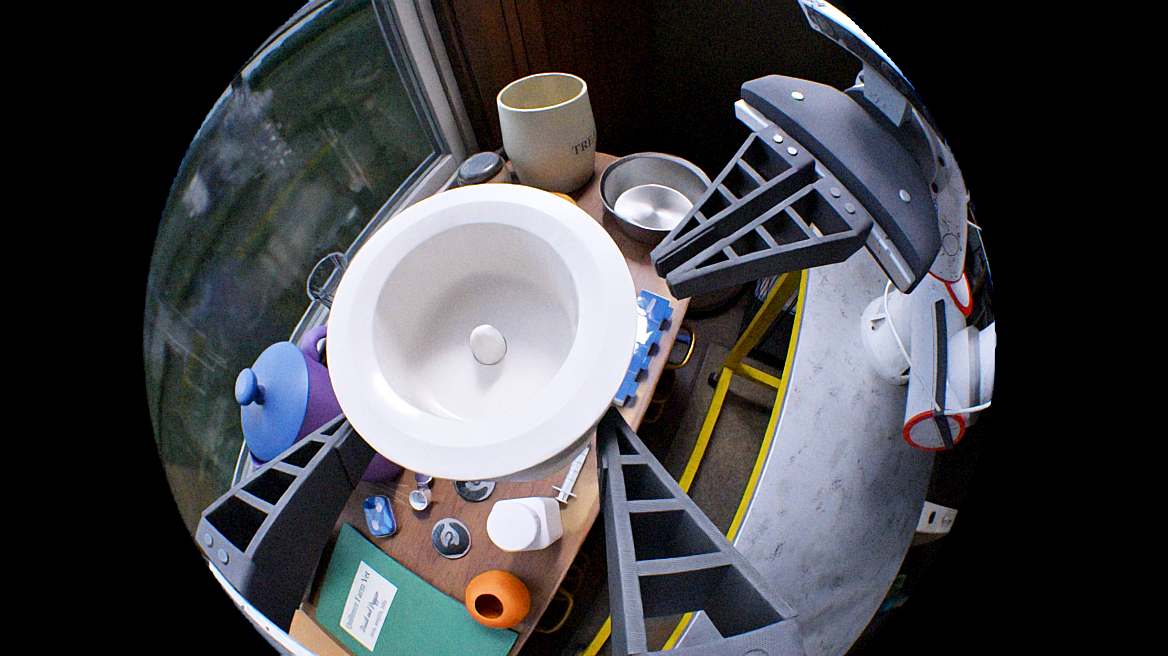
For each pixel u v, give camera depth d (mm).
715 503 1132
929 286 271
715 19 937
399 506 447
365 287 87
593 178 661
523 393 106
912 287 91
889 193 85
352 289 86
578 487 441
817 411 407
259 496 58
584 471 449
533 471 85
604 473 76
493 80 564
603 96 1030
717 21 942
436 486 457
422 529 432
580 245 91
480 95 568
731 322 1411
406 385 96
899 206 83
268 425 256
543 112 481
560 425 74
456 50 459
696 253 130
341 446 78
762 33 880
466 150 672
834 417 399
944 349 219
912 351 292
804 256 109
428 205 96
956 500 741
